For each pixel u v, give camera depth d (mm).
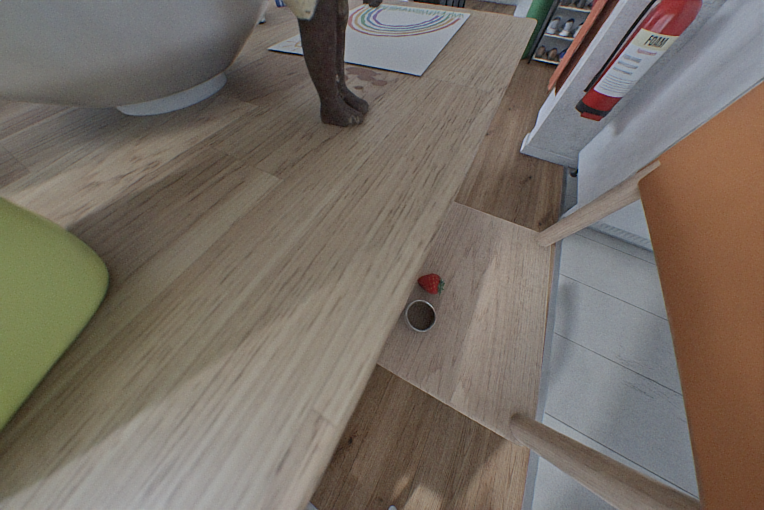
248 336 74
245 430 61
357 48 225
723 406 100
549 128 1130
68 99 107
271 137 139
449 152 130
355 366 70
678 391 649
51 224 65
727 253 123
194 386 66
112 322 76
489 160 1257
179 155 129
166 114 156
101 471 55
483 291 305
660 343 726
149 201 109
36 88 89
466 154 129
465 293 304
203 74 139
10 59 73
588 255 916
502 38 253
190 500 53
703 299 126
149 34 91
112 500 52
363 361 71
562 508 520
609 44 796
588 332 748
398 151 131
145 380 67
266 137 139
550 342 730
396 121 149
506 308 292
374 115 153
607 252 924
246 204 107
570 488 539
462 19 295
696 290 131
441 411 631
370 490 541
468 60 212
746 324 104
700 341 119
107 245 94
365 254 92
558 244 944
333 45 108
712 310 120
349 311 79
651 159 649
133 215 104
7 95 90
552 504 524
